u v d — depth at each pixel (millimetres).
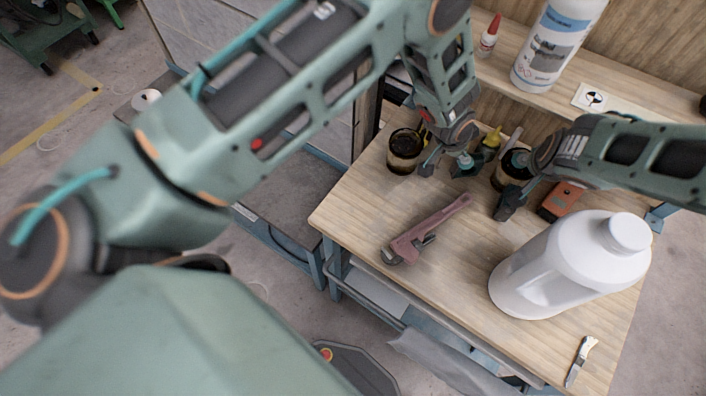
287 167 1206
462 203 851
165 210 245
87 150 262
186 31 1128
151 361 182
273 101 259
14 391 176
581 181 442
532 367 703
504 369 1478
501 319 745
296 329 1555
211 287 219
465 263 801
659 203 825
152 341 186
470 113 595
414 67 486
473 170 883
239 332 202
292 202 1144
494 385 851
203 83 291
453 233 834
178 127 260
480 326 738
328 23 282
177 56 1307
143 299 196
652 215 849
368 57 312
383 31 280
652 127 342
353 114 936
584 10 485
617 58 659
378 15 268
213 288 219
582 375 696
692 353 1503
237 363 186
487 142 871
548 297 632
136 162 249
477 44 680
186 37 1158
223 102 274
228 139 255
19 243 237
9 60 2336
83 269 241
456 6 303
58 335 188
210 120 267
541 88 608
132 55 2353
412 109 1009
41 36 2144
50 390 176
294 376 195
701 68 597
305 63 280
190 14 1039
